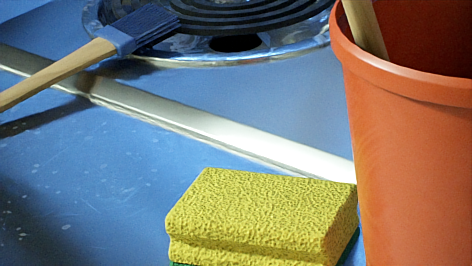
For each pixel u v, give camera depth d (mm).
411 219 606
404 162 593
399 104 579
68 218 861
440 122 570
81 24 1109
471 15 695
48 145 953
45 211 871
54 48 1070
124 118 981
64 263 815
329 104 947
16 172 921
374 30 593
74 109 1000
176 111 963
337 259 775
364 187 633
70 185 899
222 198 796
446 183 583
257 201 790
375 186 619
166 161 919
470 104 554
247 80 991
